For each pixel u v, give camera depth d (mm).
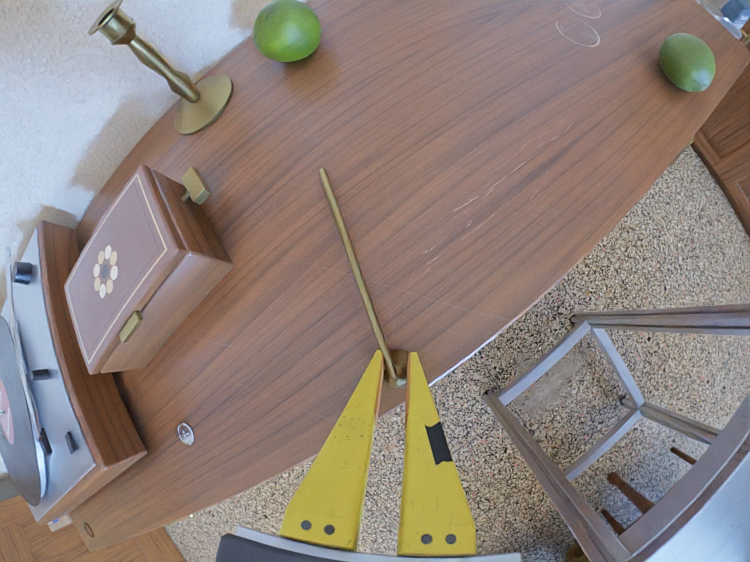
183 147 283
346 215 234
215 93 270
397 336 217
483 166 218
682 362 803
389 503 984
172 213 201
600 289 925
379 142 236
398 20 250
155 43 222
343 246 232
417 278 218
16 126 162
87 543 273
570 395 907
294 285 236
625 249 915
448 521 91
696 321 345
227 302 246
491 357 985
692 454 723
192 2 207
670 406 793
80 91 199
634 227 912
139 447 229
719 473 138
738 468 122
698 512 128
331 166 241
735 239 770
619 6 201
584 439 870
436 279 216
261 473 224
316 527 91
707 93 171
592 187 198
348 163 239
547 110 211
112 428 214
